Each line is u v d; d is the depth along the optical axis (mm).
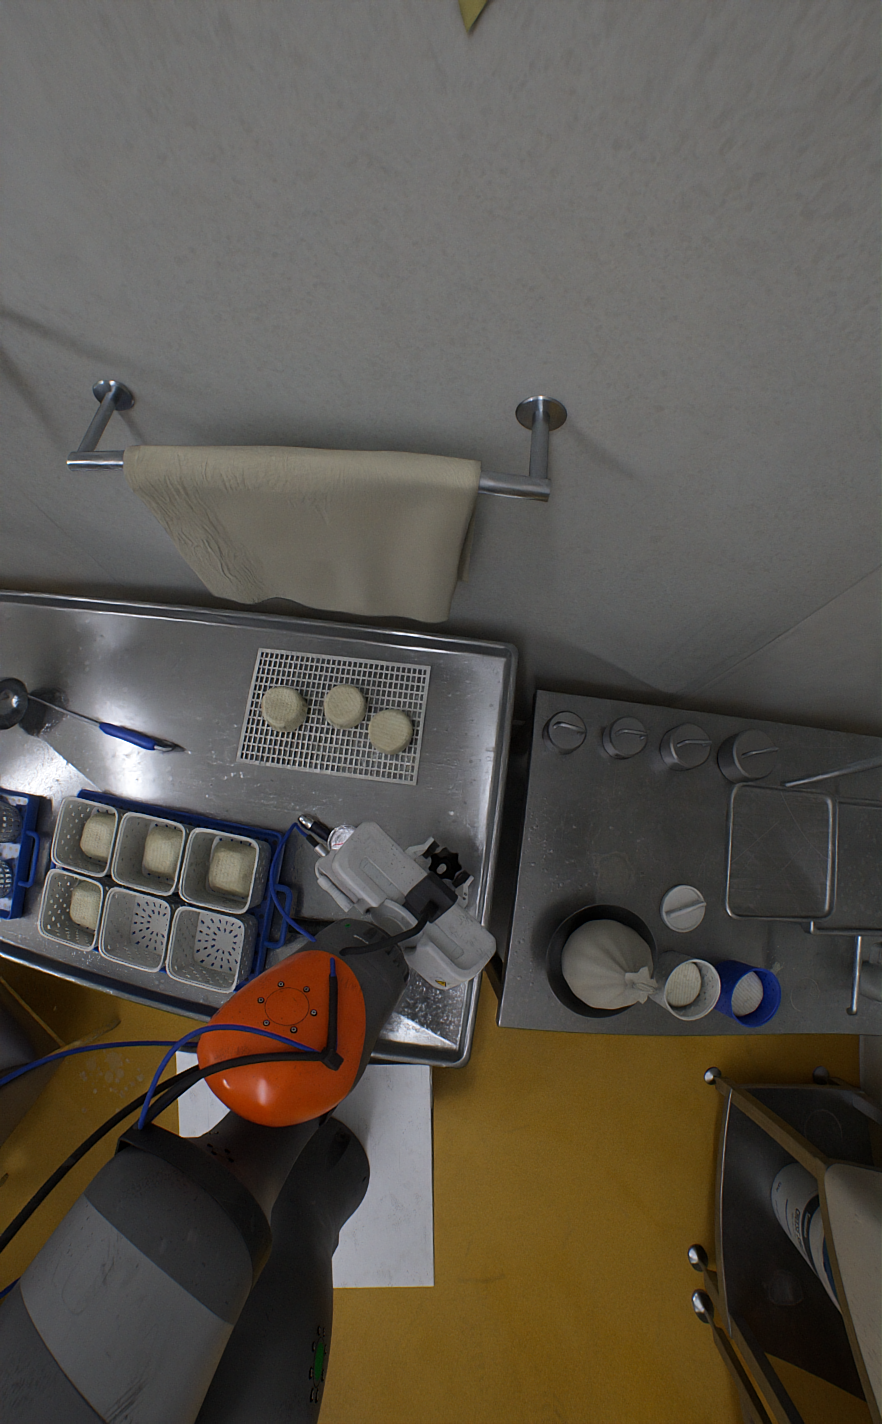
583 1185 1380
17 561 938
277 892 838
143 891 790
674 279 317
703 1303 1279
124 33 237
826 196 253
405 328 403
